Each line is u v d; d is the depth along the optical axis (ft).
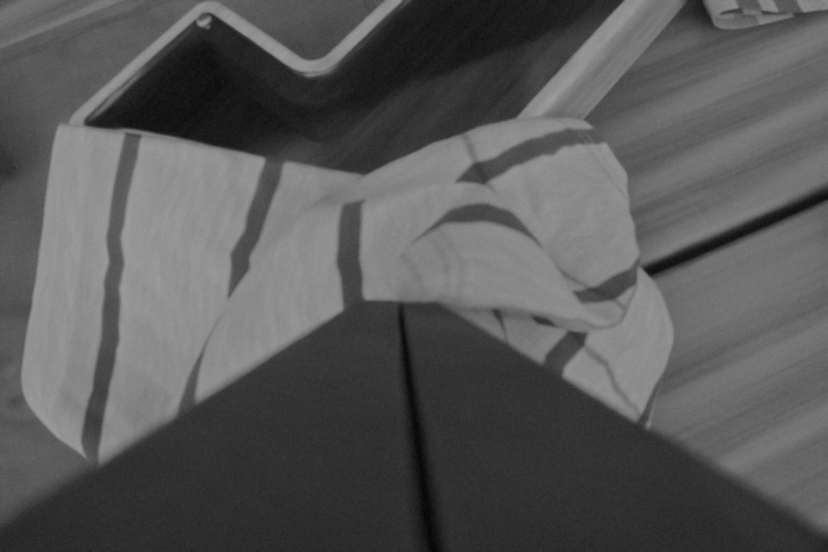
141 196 0.598
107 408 0.597
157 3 0.891
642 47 0.760
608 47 0.647
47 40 0.888
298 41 0.840
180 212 0.584
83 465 0.658
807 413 0.613
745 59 0.771
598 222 0.550
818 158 0.713
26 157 0.813
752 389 0.627
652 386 0.574
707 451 0.610
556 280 0.416
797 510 0.582
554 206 0.541
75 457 0.661
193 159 0.595
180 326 0.599
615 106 0.762
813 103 0.740
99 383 0.602
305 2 0.864
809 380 0.625
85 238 0.613
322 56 0.827
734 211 0.699
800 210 0.755
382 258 0.479
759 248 0.681
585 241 0.530
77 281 0.614
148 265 0.597
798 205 0.729
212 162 0.593
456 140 0.553
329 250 0.481
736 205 0.701
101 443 0.588
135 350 0.610
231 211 0.578
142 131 0.624
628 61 0.748
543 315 0.406
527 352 0.498
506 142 0.553
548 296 0.407
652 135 0.743
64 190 0.614
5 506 0.648
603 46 0.635
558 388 0.179
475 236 0.394
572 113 0.694
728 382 0.632
